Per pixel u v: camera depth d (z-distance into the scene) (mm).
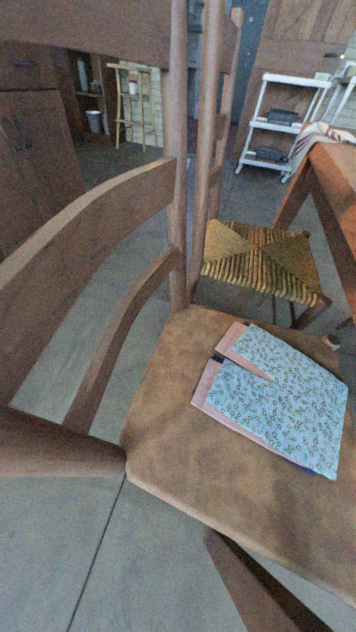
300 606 244
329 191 318
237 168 2497
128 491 607
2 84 807
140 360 876
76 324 966
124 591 492
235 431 331
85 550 528
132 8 140
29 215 1084
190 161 2795
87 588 491
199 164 394
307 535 262
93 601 480
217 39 279
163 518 577
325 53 1987
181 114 224
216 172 631
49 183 1142
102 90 2463
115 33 136
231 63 487
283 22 1969
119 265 1267
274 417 341
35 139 999
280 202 2128
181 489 280
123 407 752
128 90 2647
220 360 408
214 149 3330
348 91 1878
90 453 181
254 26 3832
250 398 357
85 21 117
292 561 247
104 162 2476
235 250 657
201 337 442
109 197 167
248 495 282
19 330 107
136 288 267
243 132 2673
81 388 185
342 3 1786
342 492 293
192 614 480
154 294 1133
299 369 401
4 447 96
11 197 971
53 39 105
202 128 352
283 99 2323
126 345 917
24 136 940
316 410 354
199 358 409
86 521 561
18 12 88
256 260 631
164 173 238
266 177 2620
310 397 367
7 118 856
